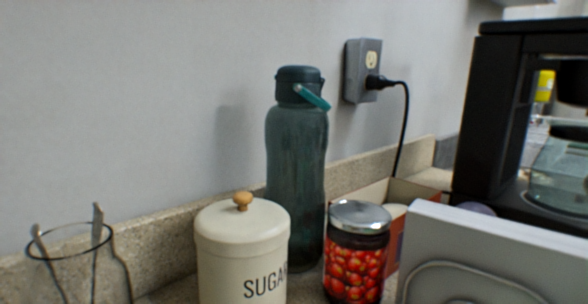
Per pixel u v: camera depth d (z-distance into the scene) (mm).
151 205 404
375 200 547
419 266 321
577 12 2321
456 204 622
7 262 287
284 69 378
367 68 603
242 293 321
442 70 924
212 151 450
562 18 474
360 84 598
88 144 343
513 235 280
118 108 356
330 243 359
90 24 323
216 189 467
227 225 321
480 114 568
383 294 399
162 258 389
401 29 727
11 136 298
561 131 537
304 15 517
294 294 394
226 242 305
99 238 263
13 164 303
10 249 314
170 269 400
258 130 499
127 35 347
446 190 743
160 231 380
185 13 386
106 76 341
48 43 303
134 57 357
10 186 305
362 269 345
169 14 373
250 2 444
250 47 459
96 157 350
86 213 355
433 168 901
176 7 377
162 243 385
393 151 740
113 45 340
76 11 313
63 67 314
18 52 290
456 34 941
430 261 315
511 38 520
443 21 865
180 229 398
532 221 539
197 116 423
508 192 629
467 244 298
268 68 489
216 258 315
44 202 326
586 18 456
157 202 409
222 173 469
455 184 617
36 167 316
